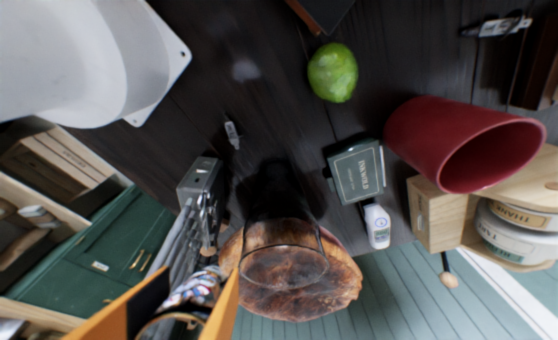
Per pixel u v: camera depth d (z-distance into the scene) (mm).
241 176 283
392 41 180
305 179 287
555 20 161
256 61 190
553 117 227
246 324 1338
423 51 185
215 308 82
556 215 185
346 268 258
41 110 115
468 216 324
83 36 116
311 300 295
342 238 385
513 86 205
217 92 209
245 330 1310
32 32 94
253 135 241
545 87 186
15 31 87
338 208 328
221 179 246
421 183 267
